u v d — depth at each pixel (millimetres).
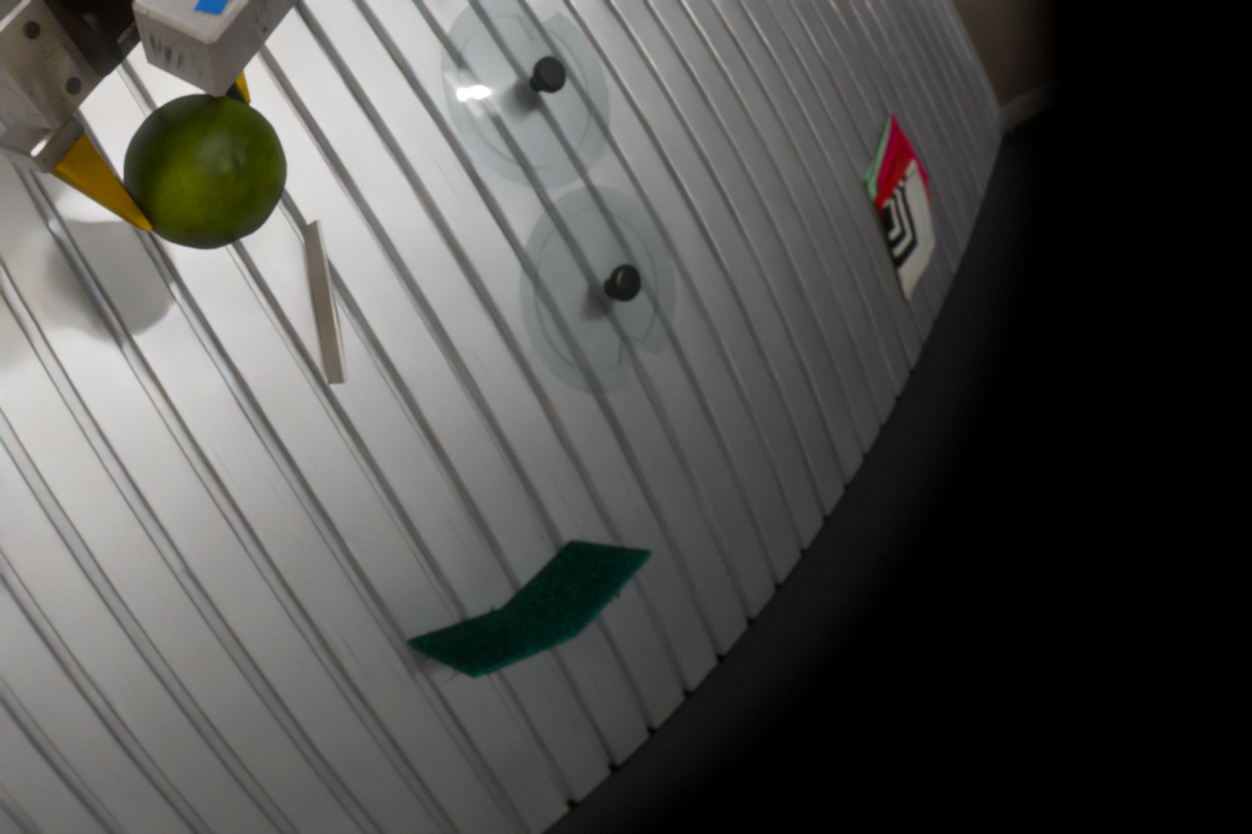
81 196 528
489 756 403
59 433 472
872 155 637
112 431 476
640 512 482
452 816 381
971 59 740
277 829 376
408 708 418
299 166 553
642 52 633
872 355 550
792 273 580
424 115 579
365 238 540
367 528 467
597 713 416
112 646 424
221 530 459
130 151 369
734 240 575
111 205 343
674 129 606
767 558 475
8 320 494
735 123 619
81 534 450
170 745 399
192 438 481
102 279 510
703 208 582
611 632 444
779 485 500
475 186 577
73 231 519
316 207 544
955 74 721
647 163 590
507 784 392
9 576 445
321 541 462
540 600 426
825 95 652
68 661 427
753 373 532
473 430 498
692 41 643
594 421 507
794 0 691
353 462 483
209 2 206
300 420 491
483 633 411
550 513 479
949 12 761
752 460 503
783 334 548
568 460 495
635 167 587
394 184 557
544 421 504
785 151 617
